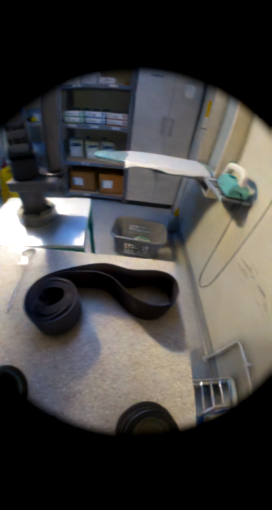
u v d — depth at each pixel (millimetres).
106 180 2230
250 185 814
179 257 1713
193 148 1713
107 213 2158
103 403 177
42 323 193
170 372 212
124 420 135
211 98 1253
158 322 263
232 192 761
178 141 1751
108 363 212
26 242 572
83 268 271
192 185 1685
